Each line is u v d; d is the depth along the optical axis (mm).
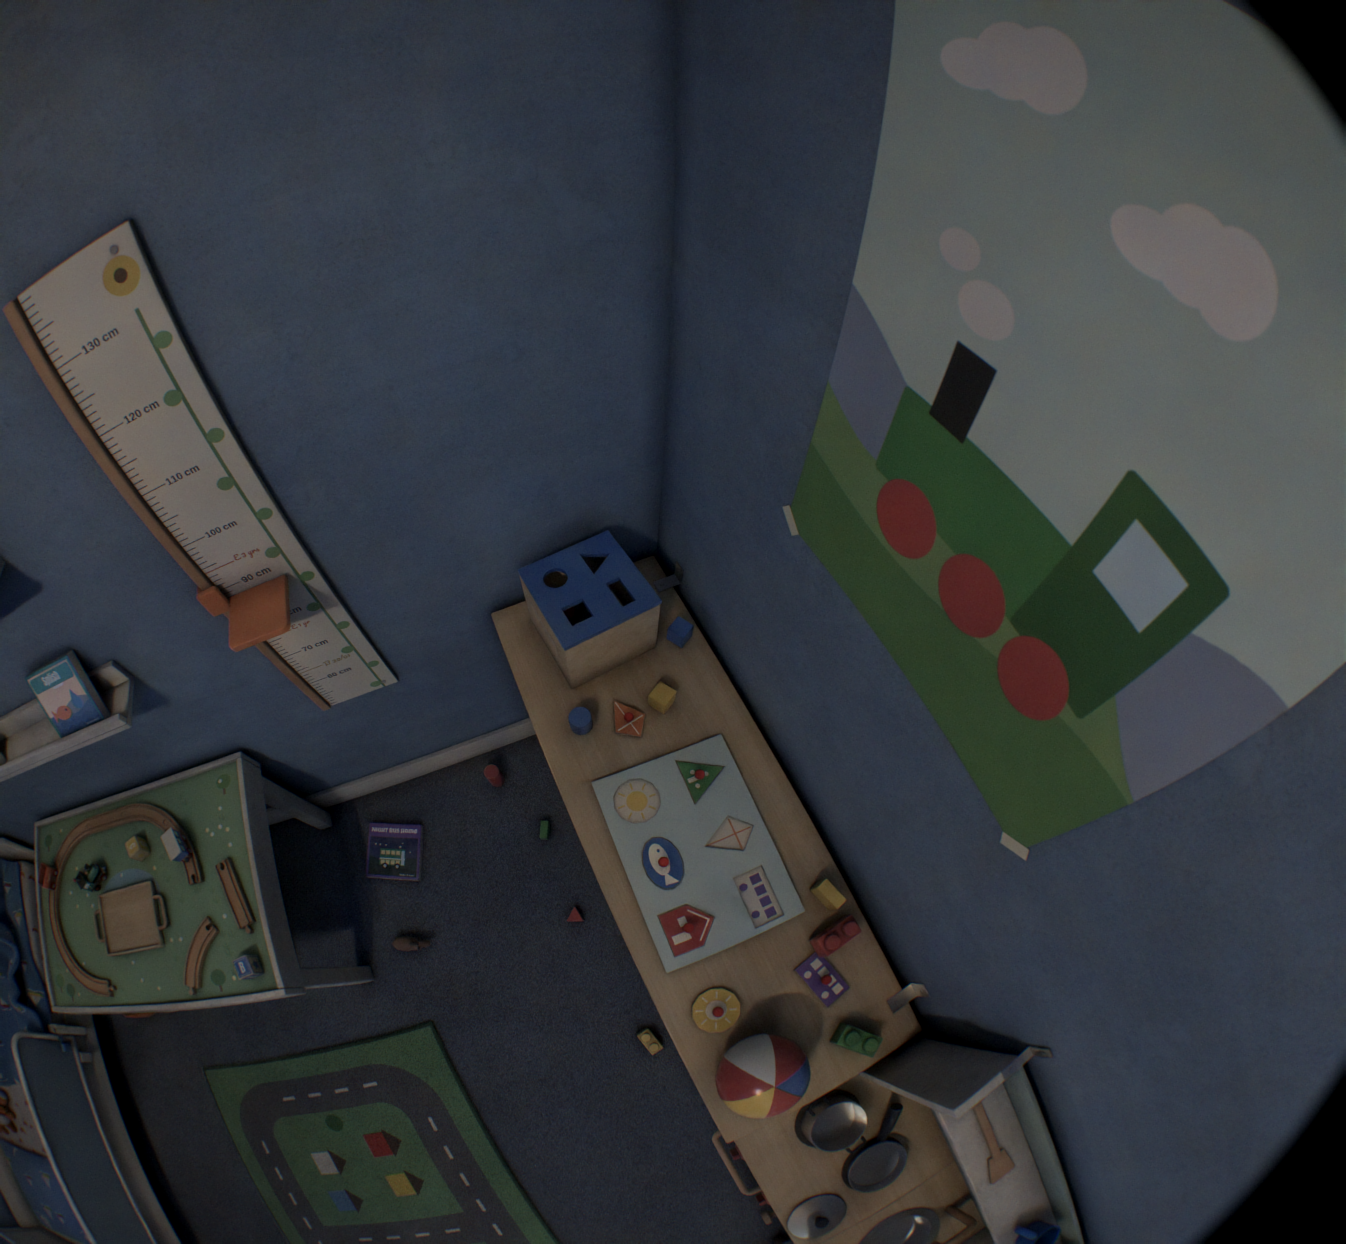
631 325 639
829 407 443
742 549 713
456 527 797
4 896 768
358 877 1246
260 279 412
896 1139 474
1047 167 157
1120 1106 171
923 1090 382
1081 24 71
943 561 377
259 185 338
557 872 1259
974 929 424
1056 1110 258
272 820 1300
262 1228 548
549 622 785
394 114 341
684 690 864
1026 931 345
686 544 895
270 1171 693
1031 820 334
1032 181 172
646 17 322
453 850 1295
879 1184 418
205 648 750
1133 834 230
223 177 314
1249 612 137
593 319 613
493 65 332
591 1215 710
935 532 376
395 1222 656
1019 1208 197
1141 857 221
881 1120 503
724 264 493
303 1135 791
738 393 578
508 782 1400
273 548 662
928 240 265
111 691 686
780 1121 533
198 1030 931
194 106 243
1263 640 128
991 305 246
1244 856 132
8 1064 422
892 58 193
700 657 897
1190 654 181
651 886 685
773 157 350
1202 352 127
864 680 538
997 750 365
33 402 350
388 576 815
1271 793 118
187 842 859
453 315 541
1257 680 133
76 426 391
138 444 457
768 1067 452
